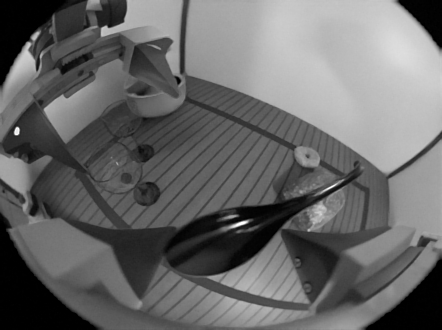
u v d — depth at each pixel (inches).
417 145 10.07
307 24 9.84
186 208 11.34
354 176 3.37
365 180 16.03
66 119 10.83
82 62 1.98
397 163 14.70
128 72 3.70
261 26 12.82
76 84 2.54
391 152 14.70
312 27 9.88
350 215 12.44
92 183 10.56
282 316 4.94
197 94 21.59
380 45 6.20
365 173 16.89
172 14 12.71
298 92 18.55
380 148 15.90
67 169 10.40
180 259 2.48
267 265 8.98
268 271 8.61
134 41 2.57
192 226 2.92
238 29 14.45
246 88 22.62
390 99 10.35
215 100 21.08
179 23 15.41
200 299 6.27
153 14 10.48
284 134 18.62
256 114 20.31
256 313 5.46
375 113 13.31
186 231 2.84
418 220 5.77
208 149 15.37
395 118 11.33
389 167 16.36
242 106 21.04
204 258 2.81
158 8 9.94
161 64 3.34
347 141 19.38
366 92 12.34
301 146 17.78
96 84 12.53
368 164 18.30
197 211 11.34
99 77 12.24
